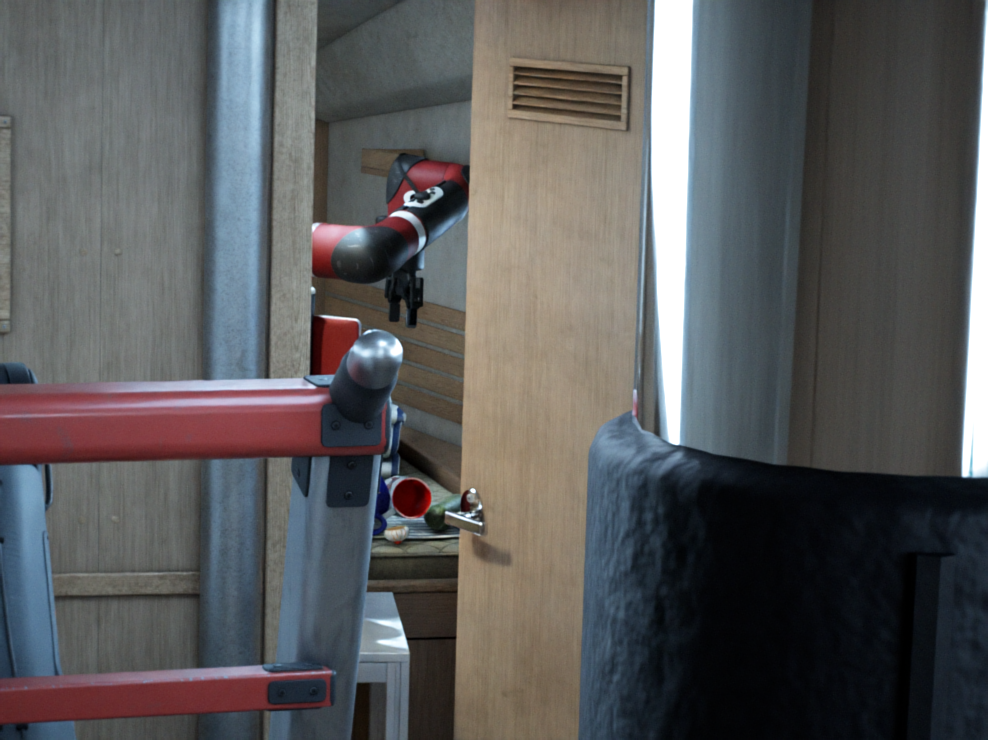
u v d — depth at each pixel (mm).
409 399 6763
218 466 3982
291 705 2003
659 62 171
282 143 4022
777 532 162
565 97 4415
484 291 4663
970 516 160
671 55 169
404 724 4782
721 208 165
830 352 162
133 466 4064
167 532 4091
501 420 4642
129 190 3998
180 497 4087
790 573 162
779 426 164
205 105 4002
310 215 4048
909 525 160
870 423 162
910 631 160
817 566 162
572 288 4438
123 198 3998
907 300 161
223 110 3902
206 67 3994
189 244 4030
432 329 6630
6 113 3942
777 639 163
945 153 159
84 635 4089
